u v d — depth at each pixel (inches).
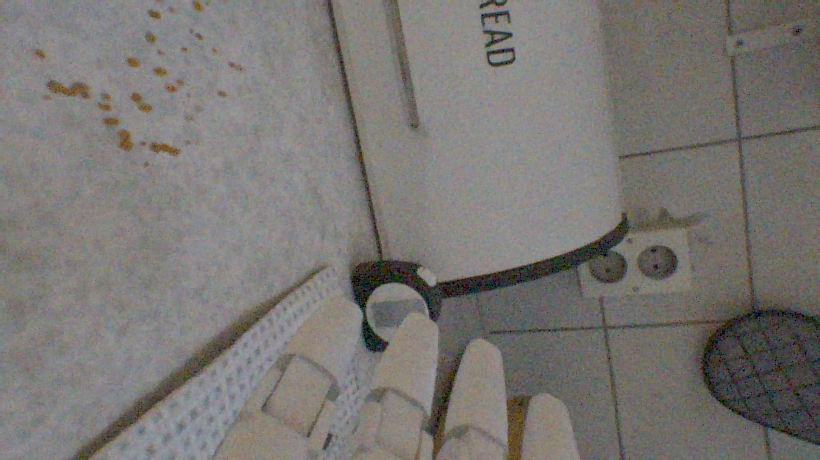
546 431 4.46
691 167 20.85
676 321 22.30
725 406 21.45
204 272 6.84
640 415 23.65
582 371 24.05
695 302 21.89
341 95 12.03
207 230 7.00
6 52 4.75
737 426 22.45
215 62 7.66
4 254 4.47
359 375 10.97
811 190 19.76
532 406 4.87
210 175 7.21
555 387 24.62
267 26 9.24
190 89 7.06
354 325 4.11
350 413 9.71
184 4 7.16
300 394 3.26
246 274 7.69
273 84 9.17
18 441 4.44
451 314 19.37
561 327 23.92
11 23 4.84
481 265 12.49
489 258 12.49
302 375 3.45
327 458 8.75
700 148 20.60
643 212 21.76
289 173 9.27
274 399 3.15
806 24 18.61
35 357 4.61
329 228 10.49
